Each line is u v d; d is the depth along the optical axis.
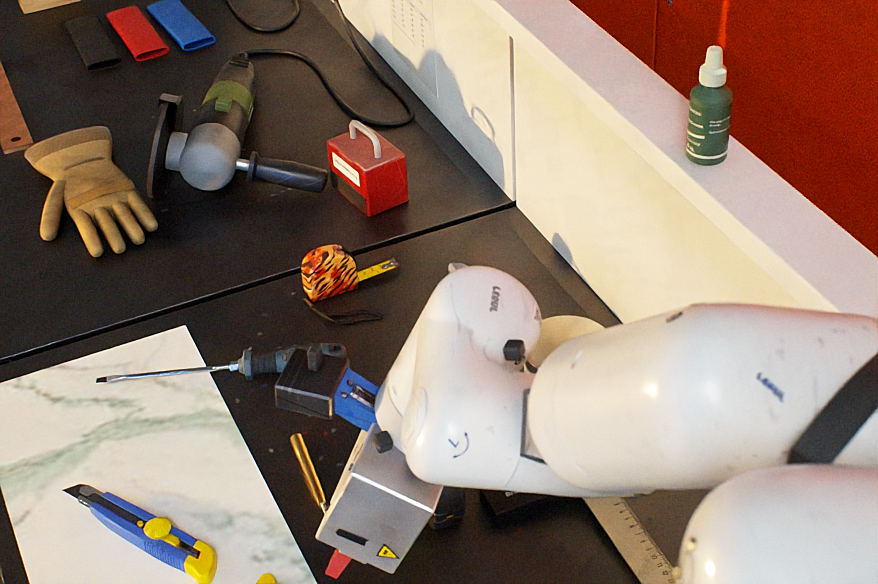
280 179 1.755
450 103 1.843
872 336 0.642
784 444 0.615
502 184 1.761
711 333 0.615
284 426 1.453
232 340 1.564
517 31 1.434
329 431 1.445
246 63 1.928
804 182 1.603
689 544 0.531
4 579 1.311
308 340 1.558
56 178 1.803
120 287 1.648
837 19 1.458
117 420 1.470
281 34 2.112
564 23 1.421
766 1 1.564
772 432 0.611
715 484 0.636
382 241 1.696
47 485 1.401
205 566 1.288
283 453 1.423
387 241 1.698
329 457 1.415
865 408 0.610
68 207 1.751
